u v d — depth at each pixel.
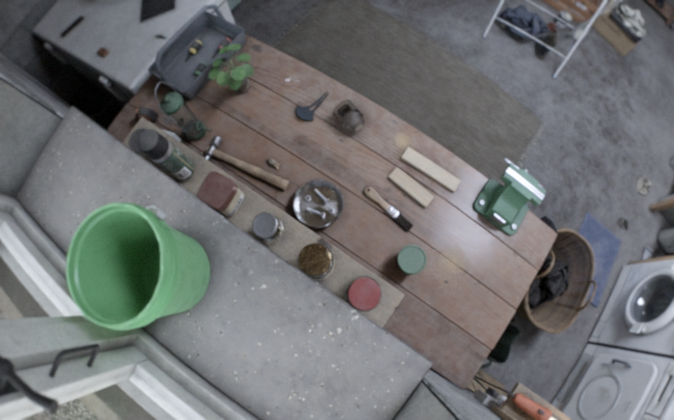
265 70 1.099
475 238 1.067
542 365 1.912
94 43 1.143
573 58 2.058
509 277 1.060
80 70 1.491
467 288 1.057
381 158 1.080
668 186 2.003
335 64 2.015
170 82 1.090
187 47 1.100
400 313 1.050
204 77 1.050
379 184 1.075
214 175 0.773
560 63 2.051
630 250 1.965
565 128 2.014
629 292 1.750
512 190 0.971
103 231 0.459
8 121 0.498
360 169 1.077
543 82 2.036
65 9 1.161
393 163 1.080
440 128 1.994
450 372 1.039
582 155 2.003
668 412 1.060
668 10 2.051
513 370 1.910
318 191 1.049
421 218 1.069
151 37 1.142
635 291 1.648
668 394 1.107
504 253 1.065
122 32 1.145
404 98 2.001
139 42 1.141
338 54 2.022
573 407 1.631
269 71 1.099
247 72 0.966
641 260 1.834
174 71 1.094
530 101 2.023
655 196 1.995
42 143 0.619
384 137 1.085
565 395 1.801
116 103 2.001
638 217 1.982
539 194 0.953
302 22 2.039
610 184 1.993
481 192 1.063
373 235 1.064
